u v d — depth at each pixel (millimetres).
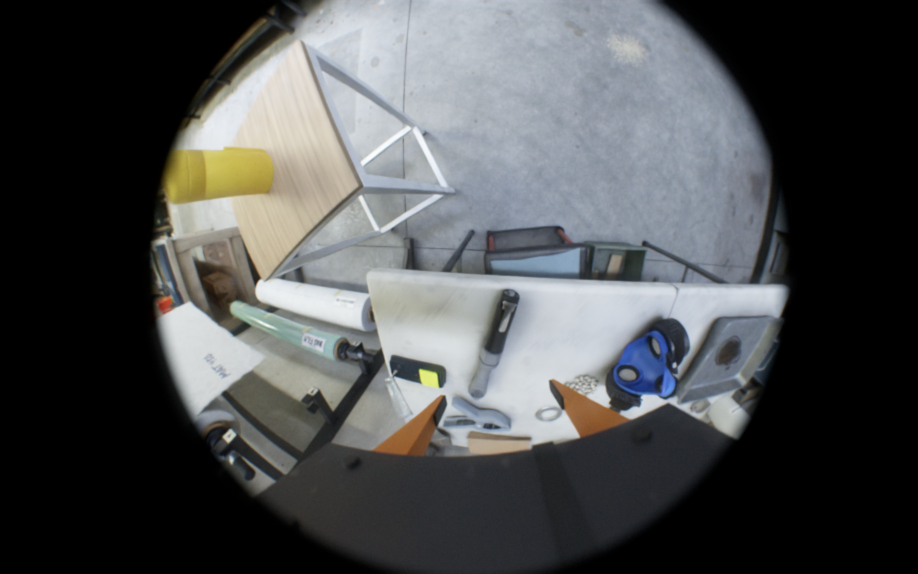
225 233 820
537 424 423
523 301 319
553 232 900
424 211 1048
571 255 603
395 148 961
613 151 805
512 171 922
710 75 493
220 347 330
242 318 704
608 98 721
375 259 1187
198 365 245
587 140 813
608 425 66
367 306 825
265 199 319
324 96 251
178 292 508
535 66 732
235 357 320
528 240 931
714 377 308
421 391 435
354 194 306
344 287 1302
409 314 362
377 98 498
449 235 1070
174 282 485
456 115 870
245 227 356
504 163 915
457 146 920
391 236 1122
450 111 867
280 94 241
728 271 829
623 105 716
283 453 384
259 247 365
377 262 1191
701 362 253
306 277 1348
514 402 402
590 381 356
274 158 286
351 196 302
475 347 363
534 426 427
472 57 757
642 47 568
